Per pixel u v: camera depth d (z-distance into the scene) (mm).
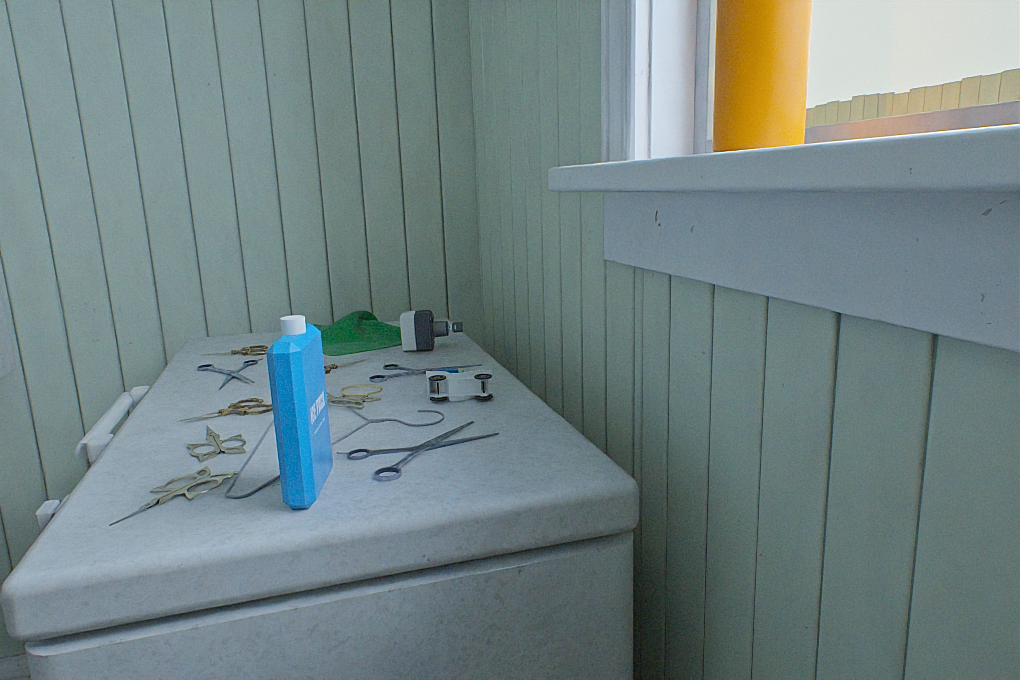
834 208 515
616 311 941
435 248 1617
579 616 687
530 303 1304
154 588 567
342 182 1531
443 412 898
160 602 571
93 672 568
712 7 762
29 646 566
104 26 1355
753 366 660
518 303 1379
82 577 553
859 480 543
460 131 1579
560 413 1200
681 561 833
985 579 447
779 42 536
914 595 502
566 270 1107
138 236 1442
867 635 551
